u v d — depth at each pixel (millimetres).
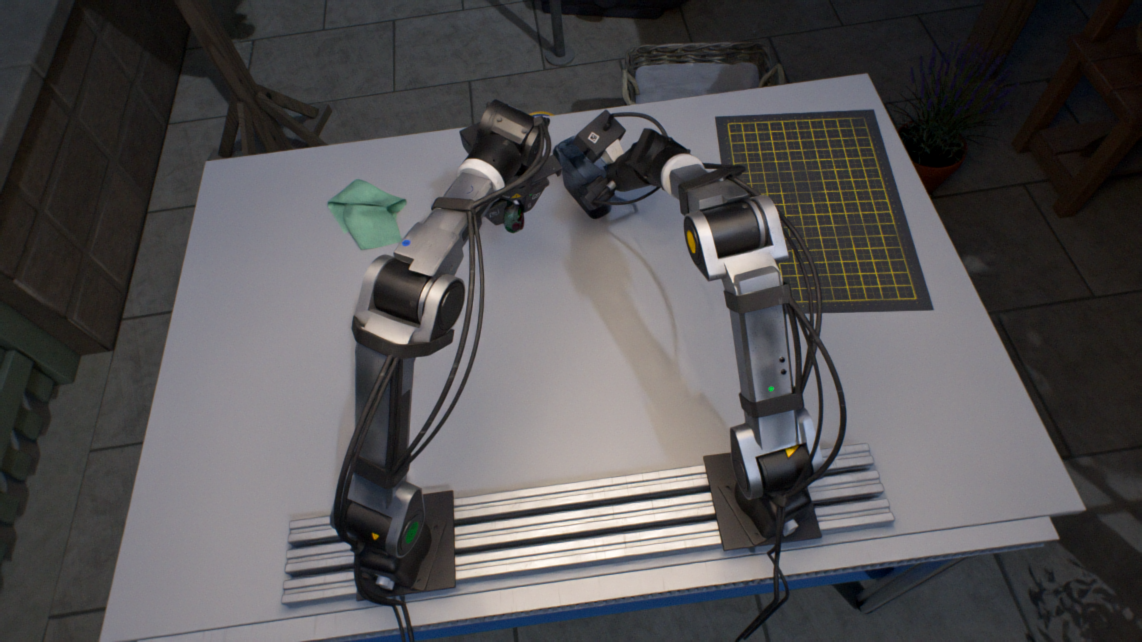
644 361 1109
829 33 2841
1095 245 2235
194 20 2061
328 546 960
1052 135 2325
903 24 2840
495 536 952
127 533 1020
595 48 2888
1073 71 2153
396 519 804
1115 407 1957
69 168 2201
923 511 962
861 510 939
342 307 1200
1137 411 1947
